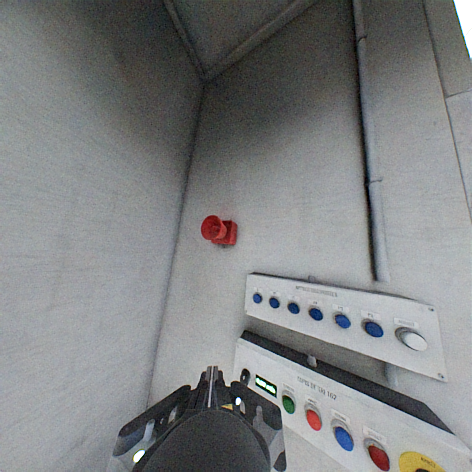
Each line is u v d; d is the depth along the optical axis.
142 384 0.464
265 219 0.399
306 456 0.257
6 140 0.232
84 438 0.332
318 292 0.249
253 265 0.388
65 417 0.302
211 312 0.426
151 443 0.076
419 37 0.303
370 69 0.340
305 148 0.382
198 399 0.095
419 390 0.211
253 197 0.435
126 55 0.394
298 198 0.363
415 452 0.168
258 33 0.549
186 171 0.632
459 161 0.238
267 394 0.256
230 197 0.483
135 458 0.069
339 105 0.359
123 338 0.406
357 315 0.217
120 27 0.379
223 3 0.503
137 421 0.082
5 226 0.233
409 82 0.295
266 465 0.053
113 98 0.368
